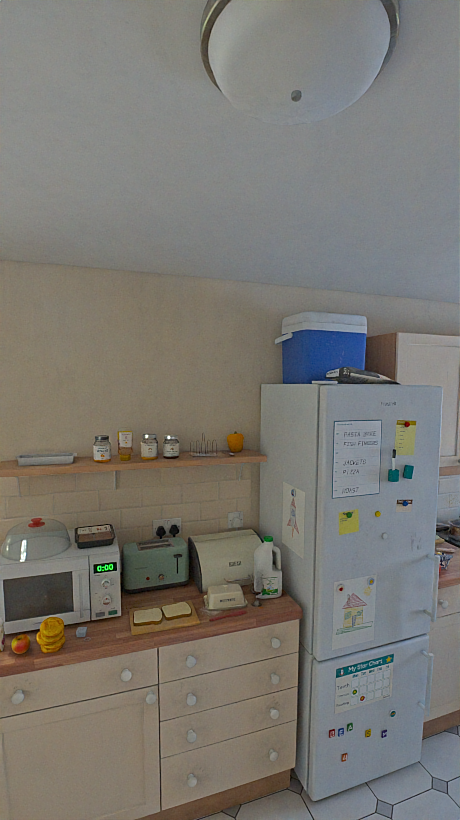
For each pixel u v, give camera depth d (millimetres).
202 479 2139
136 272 1955
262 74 601
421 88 721
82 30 603
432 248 1586
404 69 677
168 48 639
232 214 1290
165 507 2085
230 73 610
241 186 1105
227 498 2195
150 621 1573
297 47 553
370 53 571
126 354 1970
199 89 733
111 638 1502
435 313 2573
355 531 1686
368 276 2014
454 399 2270
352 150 925
